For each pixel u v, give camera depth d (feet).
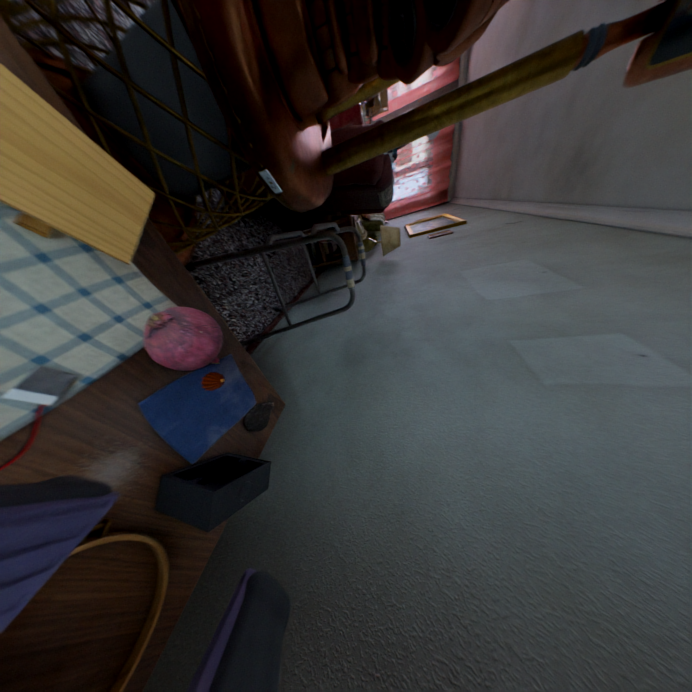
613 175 4.346
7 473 0.422
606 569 1.010
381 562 1.240
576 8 4.942
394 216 16.940
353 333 3.568
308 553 1.366
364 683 0.943
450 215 10.086
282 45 0.904
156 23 1.295
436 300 3.711
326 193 1.750
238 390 1.024
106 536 0.537
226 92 0.925
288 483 1.777
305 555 1.362
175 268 0.769
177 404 0.745
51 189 0.381
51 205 0.380
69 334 0.511
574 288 2.888
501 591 1.041
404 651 0.980
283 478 1.825
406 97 12.563
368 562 1.255
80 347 0.527
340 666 0.995
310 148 1.402
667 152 3.485
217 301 3.574
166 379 0.718
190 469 0.758
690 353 1.735
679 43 0.951
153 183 2.110
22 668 0.426
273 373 3.239
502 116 8.342
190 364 0.636
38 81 0.488
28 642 0.434
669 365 1.703
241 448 1.030
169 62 1.408
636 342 1.954
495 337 2.530
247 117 0.982
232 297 3.906
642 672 0.804
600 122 4.545
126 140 1.821
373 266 6.785
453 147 13.581
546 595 0.997
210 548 0.841
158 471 0.680
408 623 1.040
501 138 8.510
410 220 13.598
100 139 1.149
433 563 1.180
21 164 0.351
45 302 0.479
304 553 1.372
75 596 0.498
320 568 1.292
